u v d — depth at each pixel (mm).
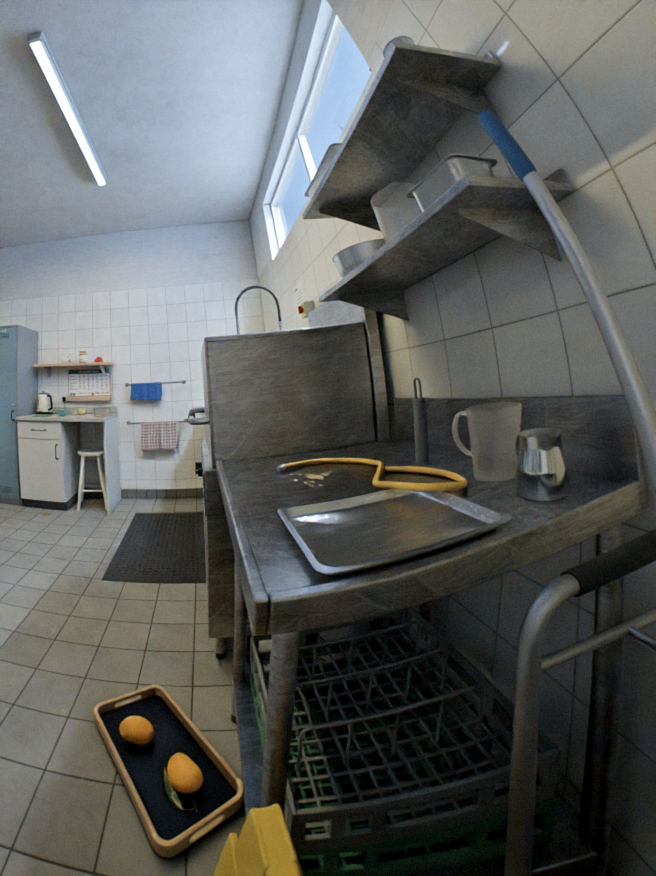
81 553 1933
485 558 248
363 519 464
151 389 3328
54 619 1190
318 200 1052
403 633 572
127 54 1645
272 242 2885
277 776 213
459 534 314
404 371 999
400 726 319
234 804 330
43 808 337
